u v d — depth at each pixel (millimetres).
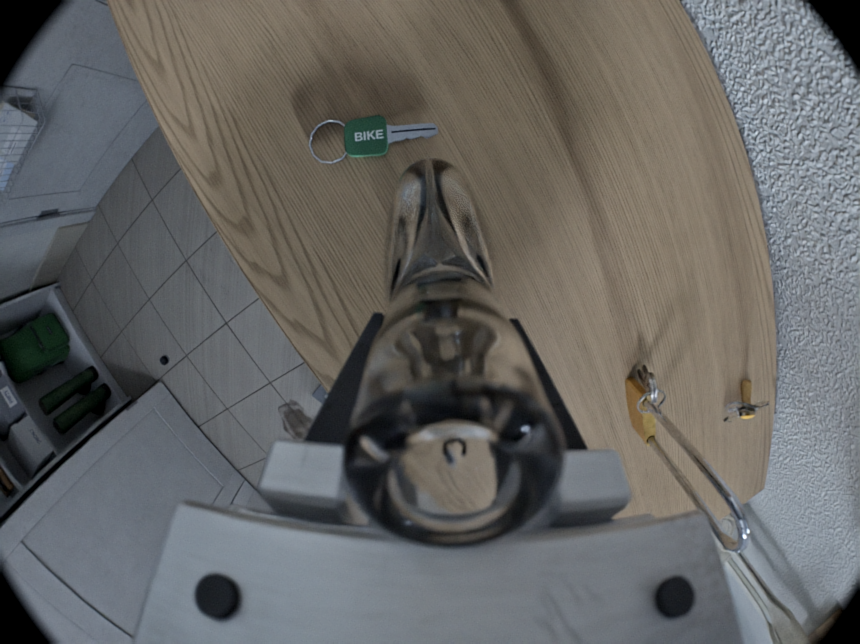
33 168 551
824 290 154
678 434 166
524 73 159
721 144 166
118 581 681
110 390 1277
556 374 226
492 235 194
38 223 741
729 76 149
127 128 798
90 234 1070
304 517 53
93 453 848
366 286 205
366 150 173
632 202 184
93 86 525
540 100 165
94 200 977
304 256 198
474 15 147
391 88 164
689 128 164
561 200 186
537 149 176
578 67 156
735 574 337
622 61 152
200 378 1319
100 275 1141
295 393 1333
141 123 838
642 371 226
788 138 131
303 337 217
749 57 122
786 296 200
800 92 102
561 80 160
